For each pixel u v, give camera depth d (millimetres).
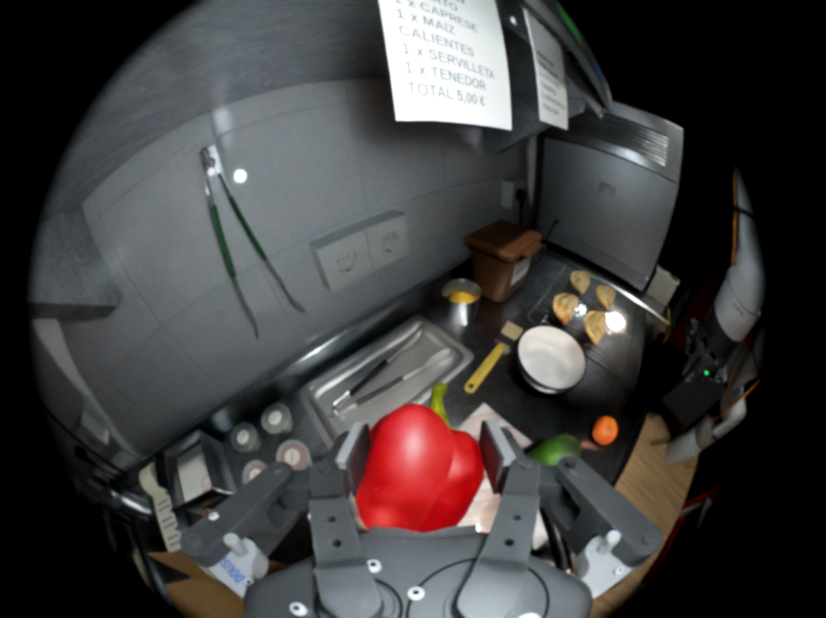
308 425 386
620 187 392
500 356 448
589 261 661
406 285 536
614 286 547
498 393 389
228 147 191
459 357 452
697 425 158
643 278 448
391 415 108
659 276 420
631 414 270
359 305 477
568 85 157
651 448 289
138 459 215
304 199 301
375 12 59
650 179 286
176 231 198
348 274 375
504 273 492
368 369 467
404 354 484
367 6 51
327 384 444
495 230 528
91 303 90
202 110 126
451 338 477
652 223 348
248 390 373
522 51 102
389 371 457
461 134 398
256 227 277
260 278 318
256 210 264
